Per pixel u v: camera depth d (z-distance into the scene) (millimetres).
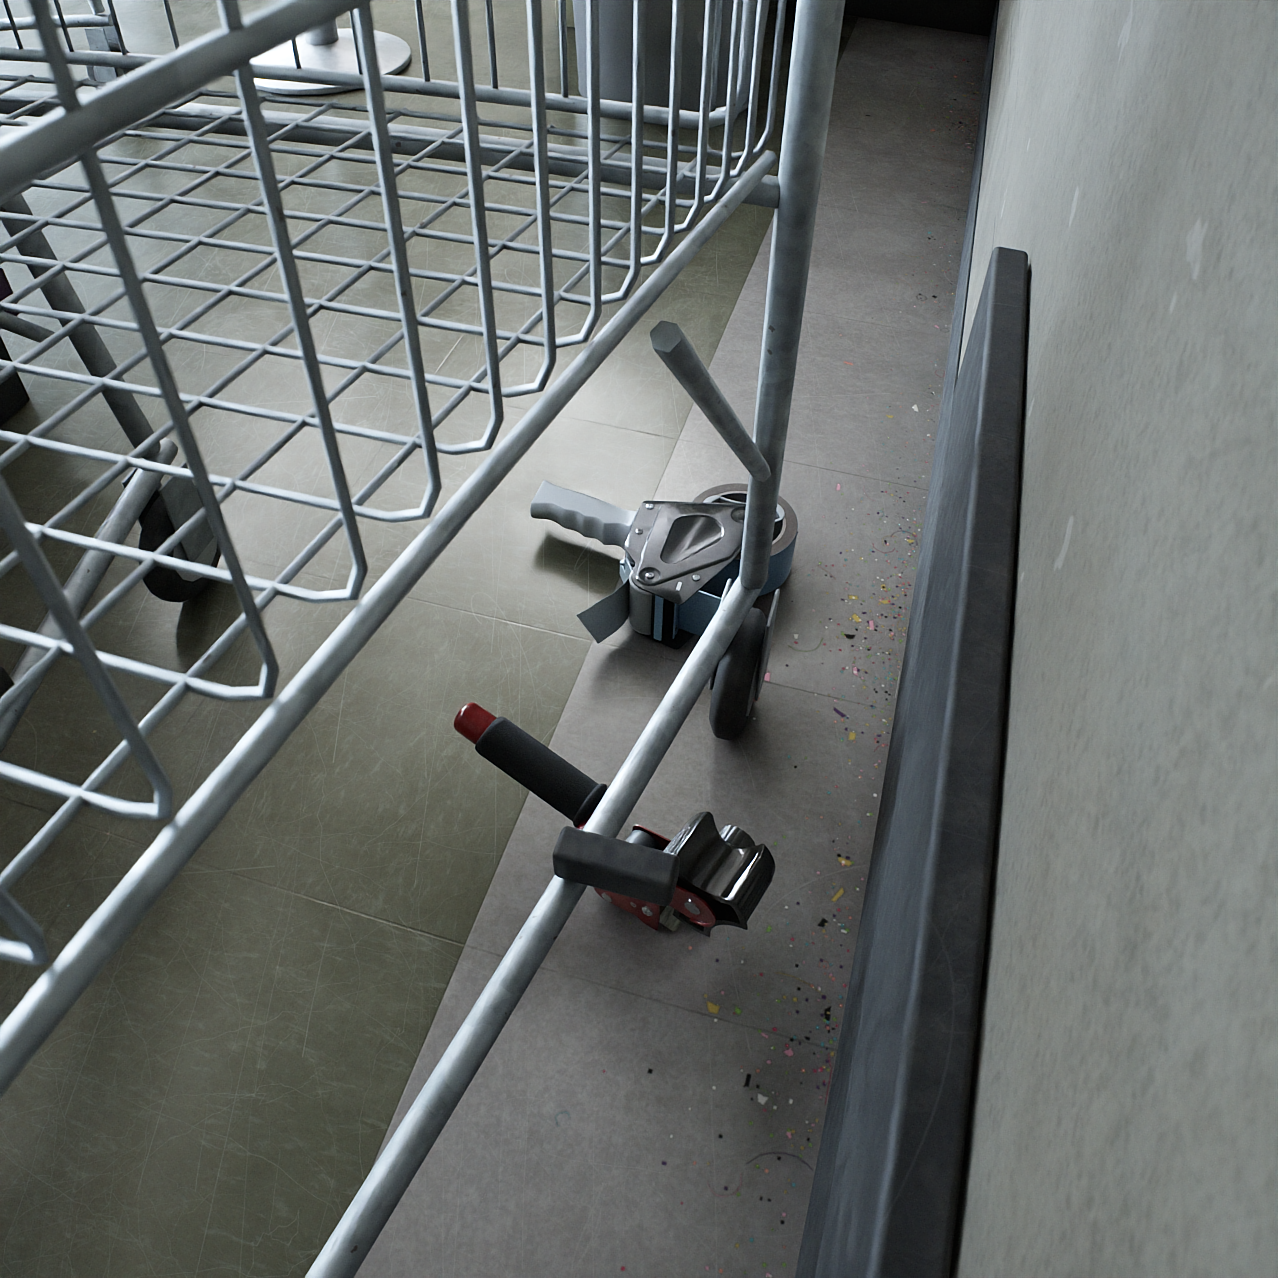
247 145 469
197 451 168
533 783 740
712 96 469
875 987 410
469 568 1001
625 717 889
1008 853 344
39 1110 660
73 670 908
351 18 486
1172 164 311
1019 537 466
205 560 954
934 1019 316
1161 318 292
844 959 749
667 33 1570
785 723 888
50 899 762
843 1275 307
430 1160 652
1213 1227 142
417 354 228
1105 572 299
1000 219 926
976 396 548
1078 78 571
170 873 191
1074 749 291
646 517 961
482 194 233
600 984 734
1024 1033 271
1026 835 324
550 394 312
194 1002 715
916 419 1172
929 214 1505
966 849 356
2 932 743
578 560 1011
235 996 719
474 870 791
